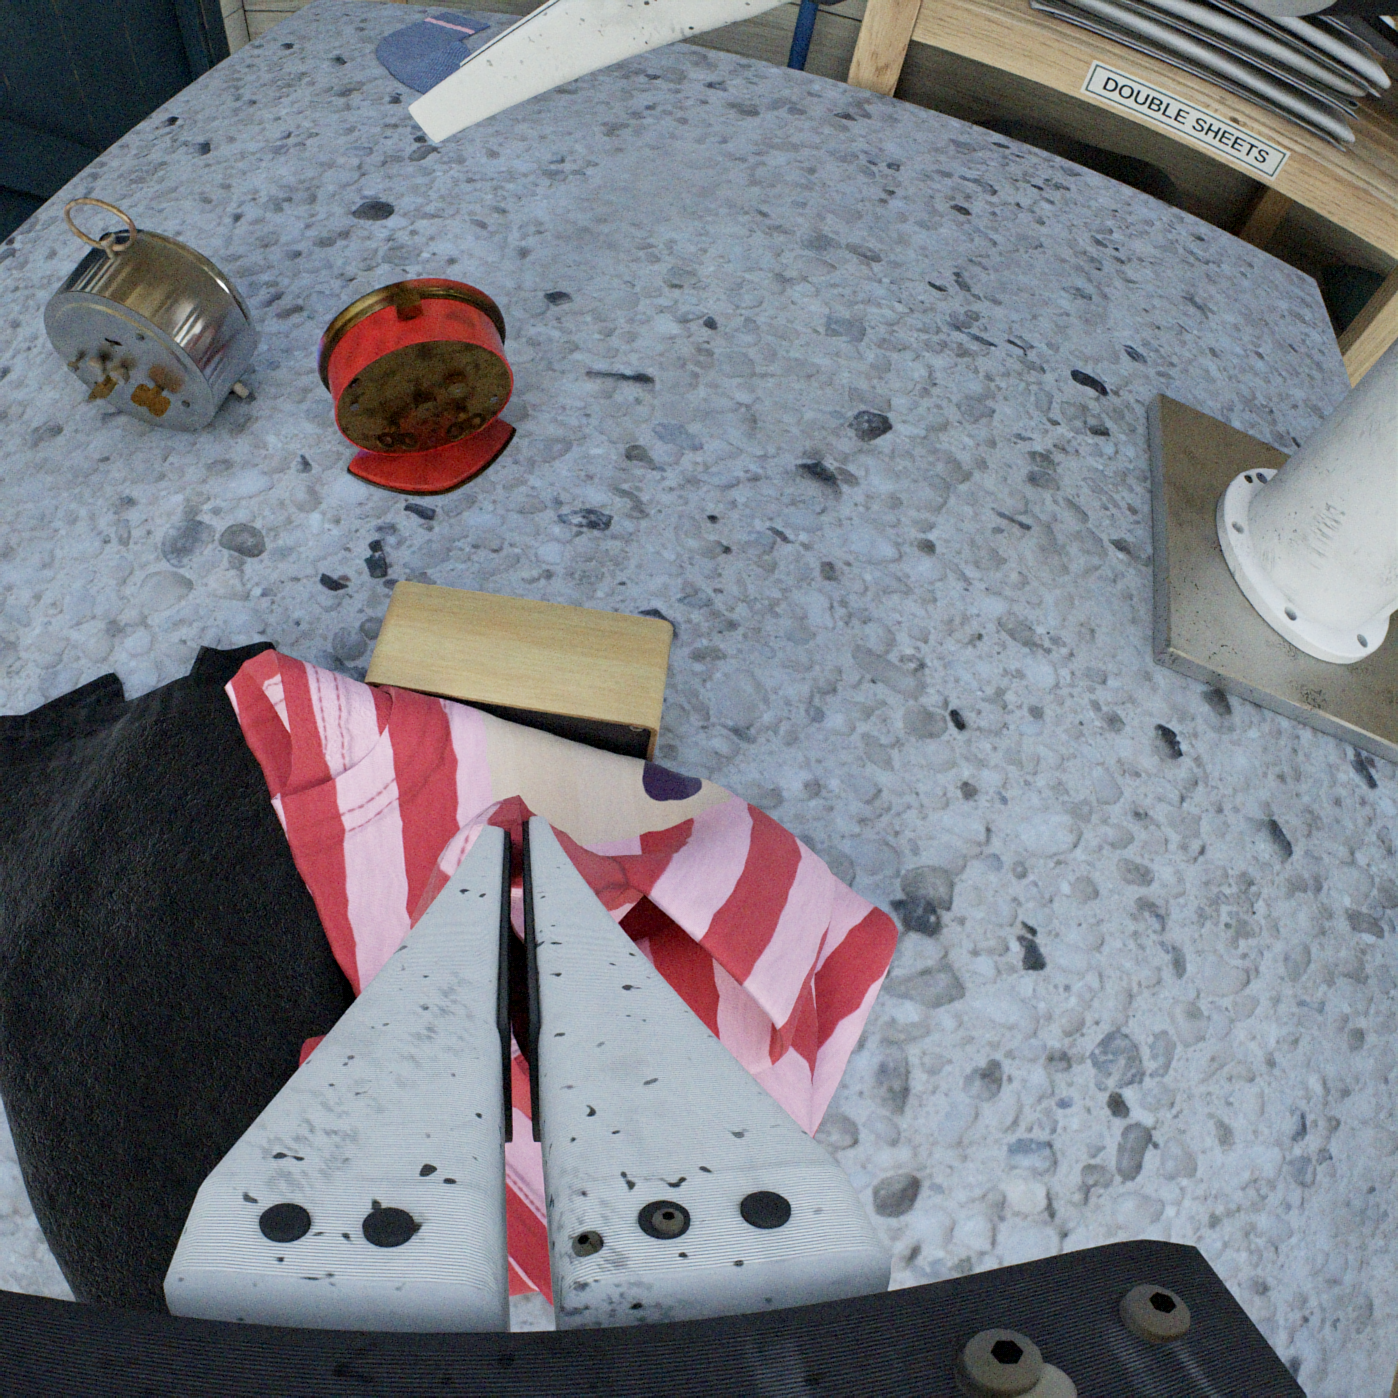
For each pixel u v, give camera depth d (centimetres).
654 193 51.0
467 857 15.2
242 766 29.3
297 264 45.1
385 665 28.3
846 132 57.9
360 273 45.1
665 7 15.3
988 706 37.2
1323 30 53.5
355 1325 5.7
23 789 28.5
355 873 27.1
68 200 47.3
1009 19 57.4
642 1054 9.3
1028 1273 5.8
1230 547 40.6
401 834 27.6
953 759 35.9
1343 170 57.2
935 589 39.6
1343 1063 31.6
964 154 59.0
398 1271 5.8
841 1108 29.4
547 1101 8.6
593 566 38.0
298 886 27.3
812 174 54.3
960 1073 30.4
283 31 60.0
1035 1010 31.7
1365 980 33.4
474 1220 6.6
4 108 78.0
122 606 34.6
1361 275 84.2
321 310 43.5
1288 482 37.9
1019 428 45.2
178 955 25.7
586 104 55.8
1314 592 37.9
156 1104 23.7
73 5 79.1
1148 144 96.1
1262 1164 29.4
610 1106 8.3
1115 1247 6.1
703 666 36.5
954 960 32.2
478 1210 6.7
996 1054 30.8
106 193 47.7
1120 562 41.9
